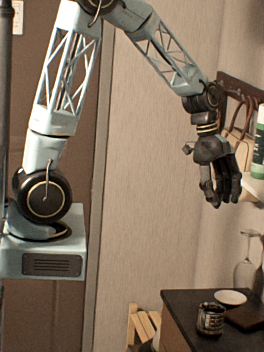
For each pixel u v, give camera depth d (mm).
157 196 3044
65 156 2909
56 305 3097
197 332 2185
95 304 3129
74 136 2893
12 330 3083
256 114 2538
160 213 3070
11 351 3110
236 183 1985
